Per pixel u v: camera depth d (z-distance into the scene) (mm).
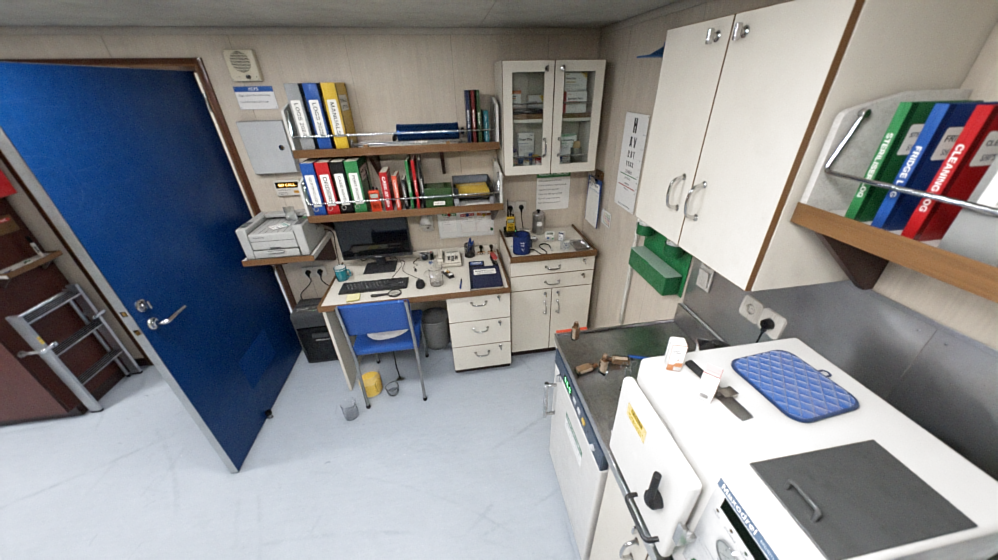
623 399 903
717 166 908
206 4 1345
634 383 873
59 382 2214
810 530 531
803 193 744
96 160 1338
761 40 750
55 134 1206
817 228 711
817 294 996
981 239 505
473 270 2420
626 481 934
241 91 1989
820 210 701
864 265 816
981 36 640
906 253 574
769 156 758
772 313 1134
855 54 617
